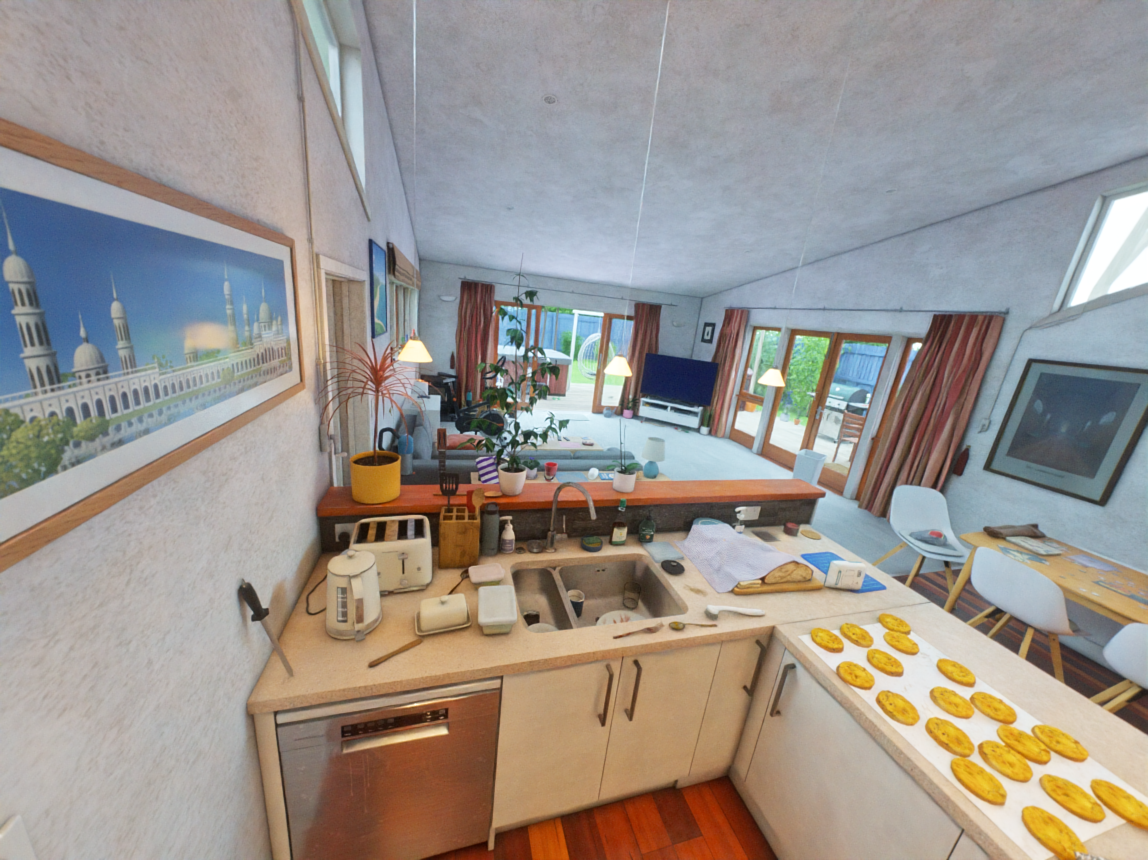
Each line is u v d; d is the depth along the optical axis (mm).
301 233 1352
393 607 1401
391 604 1414
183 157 747
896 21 2140
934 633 1568
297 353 1295
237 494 966
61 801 532
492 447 1579
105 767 601
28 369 463
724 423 7678
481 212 4828
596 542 1881
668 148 3357
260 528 1092
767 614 1571
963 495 4169
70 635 539
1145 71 2371
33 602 489
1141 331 3128
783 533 2241
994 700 1262
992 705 1243
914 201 4010
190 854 814
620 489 1992
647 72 2570
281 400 1157
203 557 834
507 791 1415
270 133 1105
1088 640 2870
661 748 1581
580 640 1346
